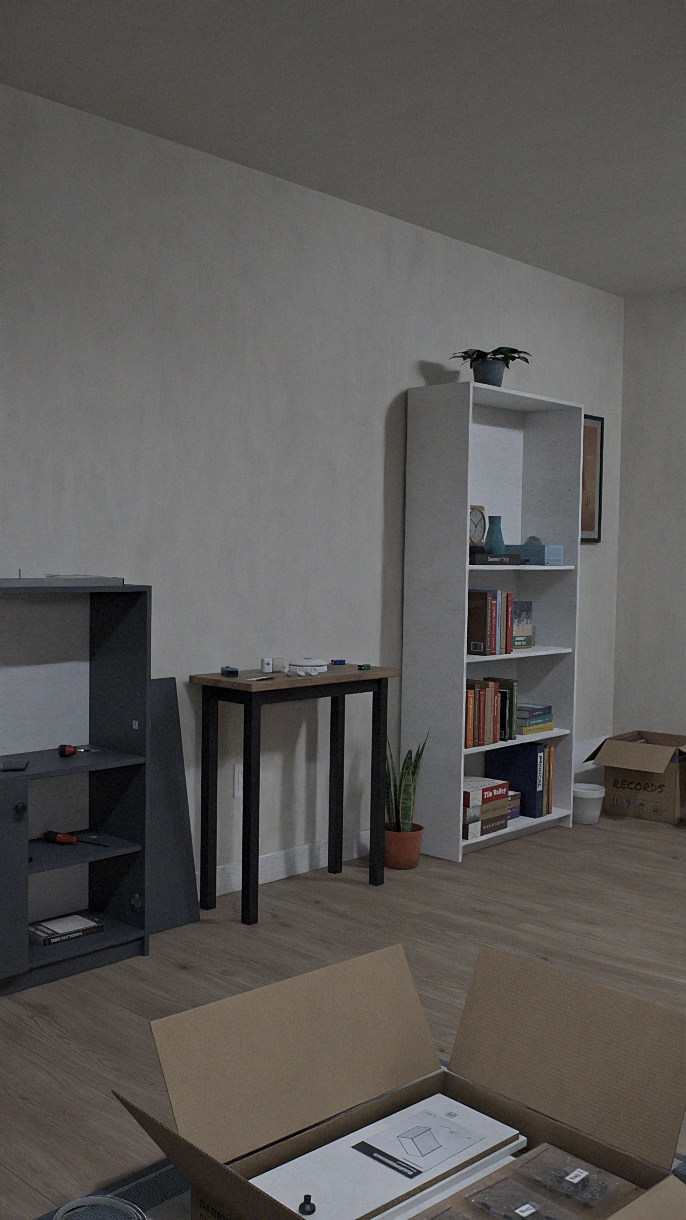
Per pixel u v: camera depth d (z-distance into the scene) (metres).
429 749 4.356
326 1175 1.958
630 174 3.757
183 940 3.366
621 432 5.622
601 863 4.288
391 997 2.319
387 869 4.163
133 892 3.253
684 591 5.414
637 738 5.314
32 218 3.186
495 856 4.366
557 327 5.165
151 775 3.486
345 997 2.249
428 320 4.488
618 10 2.610
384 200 4.100
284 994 2.164
